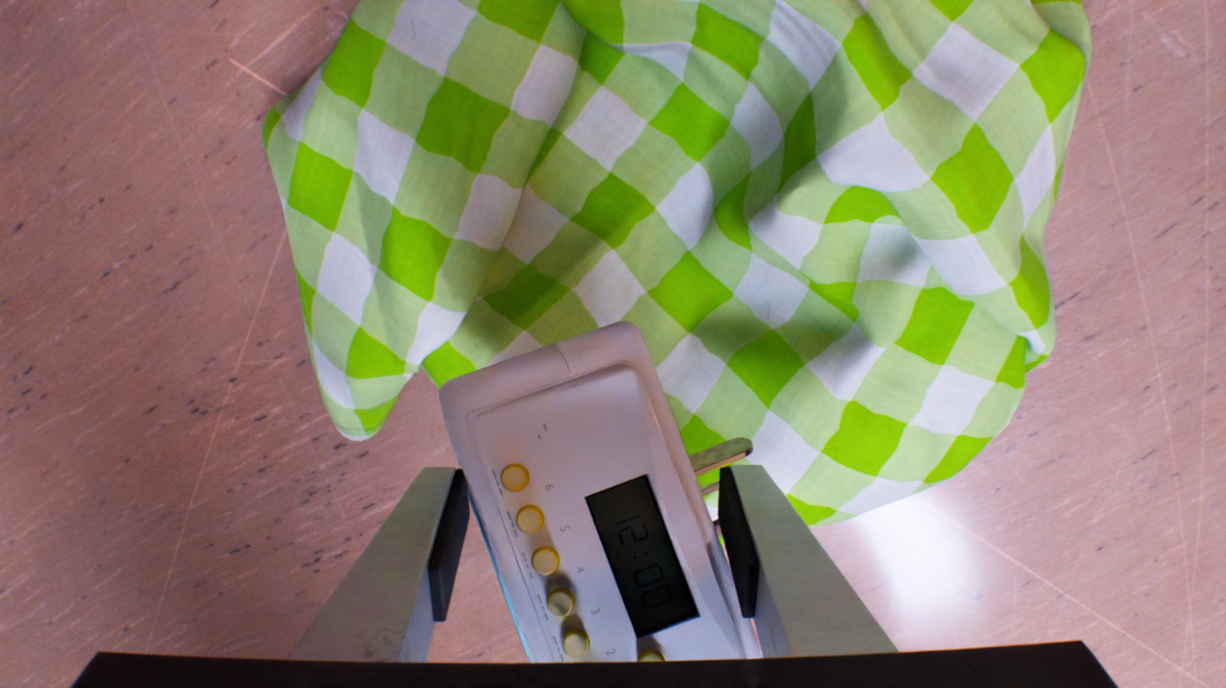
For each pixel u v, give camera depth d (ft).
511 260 0.908
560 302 0.876
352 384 0.893
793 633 0.383
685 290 0.929
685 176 0.898
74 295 1.050
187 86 0.944
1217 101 0.840
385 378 0.894
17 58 0.950
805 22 0.667
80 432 1.120
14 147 0.989
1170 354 0.937
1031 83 0.677
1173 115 0.850
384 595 0.406
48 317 1.065
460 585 1.136
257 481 1.114
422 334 0.822
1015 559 1.043
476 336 0.842
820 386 0.807
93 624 1.239
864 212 0.763
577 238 0.905
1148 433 0.971
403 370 0.853
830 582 0.420
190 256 1.015
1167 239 0.894
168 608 1.208
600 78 0.860
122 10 0.921
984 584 1.059
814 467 0.844
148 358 1.069
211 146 0.966
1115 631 1.066
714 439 0.888
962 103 0.675
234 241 1.003
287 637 1.200
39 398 1.109
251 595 1.181
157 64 0.939
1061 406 0.971
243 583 1.175
